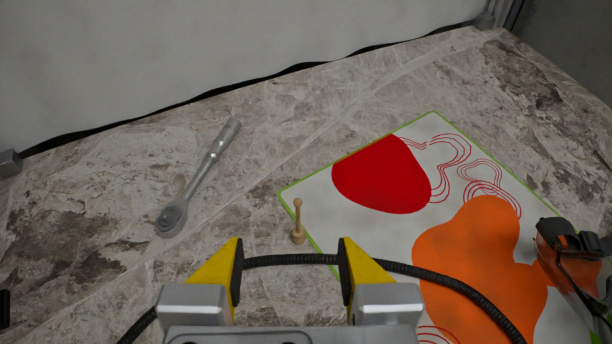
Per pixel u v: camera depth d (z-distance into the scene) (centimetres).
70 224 56.2
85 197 59.5
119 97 66.8
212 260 13.9
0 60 53.8
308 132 67.3
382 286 12.0
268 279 49.9
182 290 11.8
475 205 55.9
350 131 67.2
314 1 69.8
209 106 72.8
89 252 53.0
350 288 13.4
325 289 48.8
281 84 76.4
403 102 71.9
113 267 51.4
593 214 54.1
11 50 53.4
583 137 64.9
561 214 54.5
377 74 77.8
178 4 59.5
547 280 47.5
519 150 63.2
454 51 83.1
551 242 38.8
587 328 42.9
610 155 61.9
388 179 59.7
